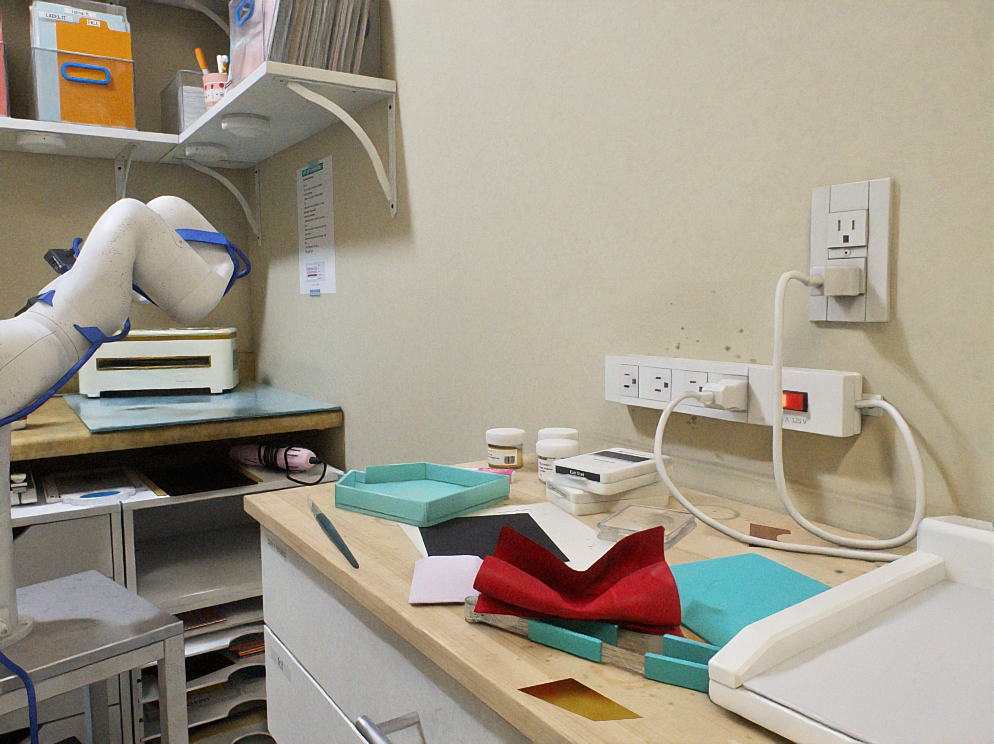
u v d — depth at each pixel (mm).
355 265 1507
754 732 349
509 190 1056
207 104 1623
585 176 922
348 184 1513
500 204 1076
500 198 1075
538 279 1012
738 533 615
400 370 1367
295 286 1804
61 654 895
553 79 963
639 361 821
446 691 465
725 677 355
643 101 836
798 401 654
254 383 2044
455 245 1184
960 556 467
